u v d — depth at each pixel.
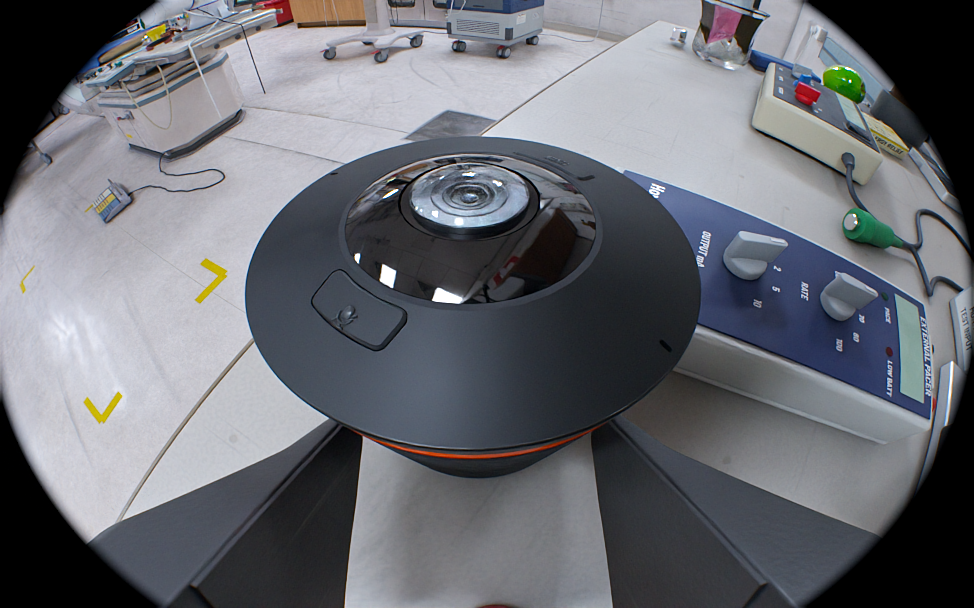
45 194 1.767
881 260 0.207
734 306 0.137
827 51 0.995
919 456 0.126
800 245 0.156
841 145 0.235
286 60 2.517
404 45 2.519
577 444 0.150
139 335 1.146
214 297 1.235
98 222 1.504
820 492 0.127
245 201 1.501
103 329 1.154
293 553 0.052
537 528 0.131
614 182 0.057
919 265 0.198
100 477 0.838
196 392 1.043
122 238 1.422
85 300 1.230
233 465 0.141
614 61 0.359
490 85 2.031
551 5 2.552
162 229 1.435
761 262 0.140
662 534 0.054
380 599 0.112
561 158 0.059
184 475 0.135
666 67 0.362
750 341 0.129
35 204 1.714
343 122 1.819
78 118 2.648
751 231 0.160
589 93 0.304
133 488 0.840
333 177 0.059
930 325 0.175
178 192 1.574
